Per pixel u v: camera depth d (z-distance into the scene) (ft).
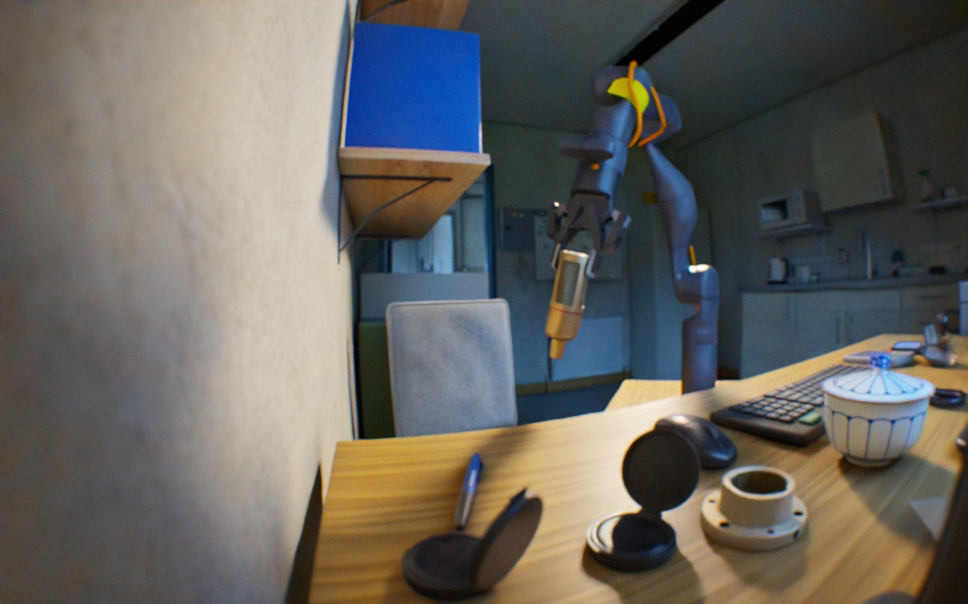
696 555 0.654
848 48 5.990
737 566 0.582
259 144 0.696
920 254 5.687
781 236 9.460
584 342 11.866
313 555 0.951
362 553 0.729
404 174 2.719
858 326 6.016
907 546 0.411
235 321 0.583
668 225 2.986
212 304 0.486
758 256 10.593
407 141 2.556
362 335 4.315
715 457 1.018
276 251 0.886
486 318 4.126
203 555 0.330
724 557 0.623
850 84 6.986
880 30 4.984
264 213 0.768
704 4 5.500
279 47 0.746
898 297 5.144
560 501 0.978
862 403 0.771
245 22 0.508
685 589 0.556
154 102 0.292
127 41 0.220
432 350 3.699
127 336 0.267
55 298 0.170
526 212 11.670
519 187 11.923
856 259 7.417
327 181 1.914
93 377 0.209
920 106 5.220
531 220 11.702
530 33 7.344
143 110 0.274
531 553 0.746
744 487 0.800
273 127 0.791
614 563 0.657
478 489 1.071
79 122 0.182
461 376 3.866
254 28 0.558
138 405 0.272
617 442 1.384
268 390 0.760
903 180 5.999
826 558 0.505
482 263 18.279
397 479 1.128
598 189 1.903
